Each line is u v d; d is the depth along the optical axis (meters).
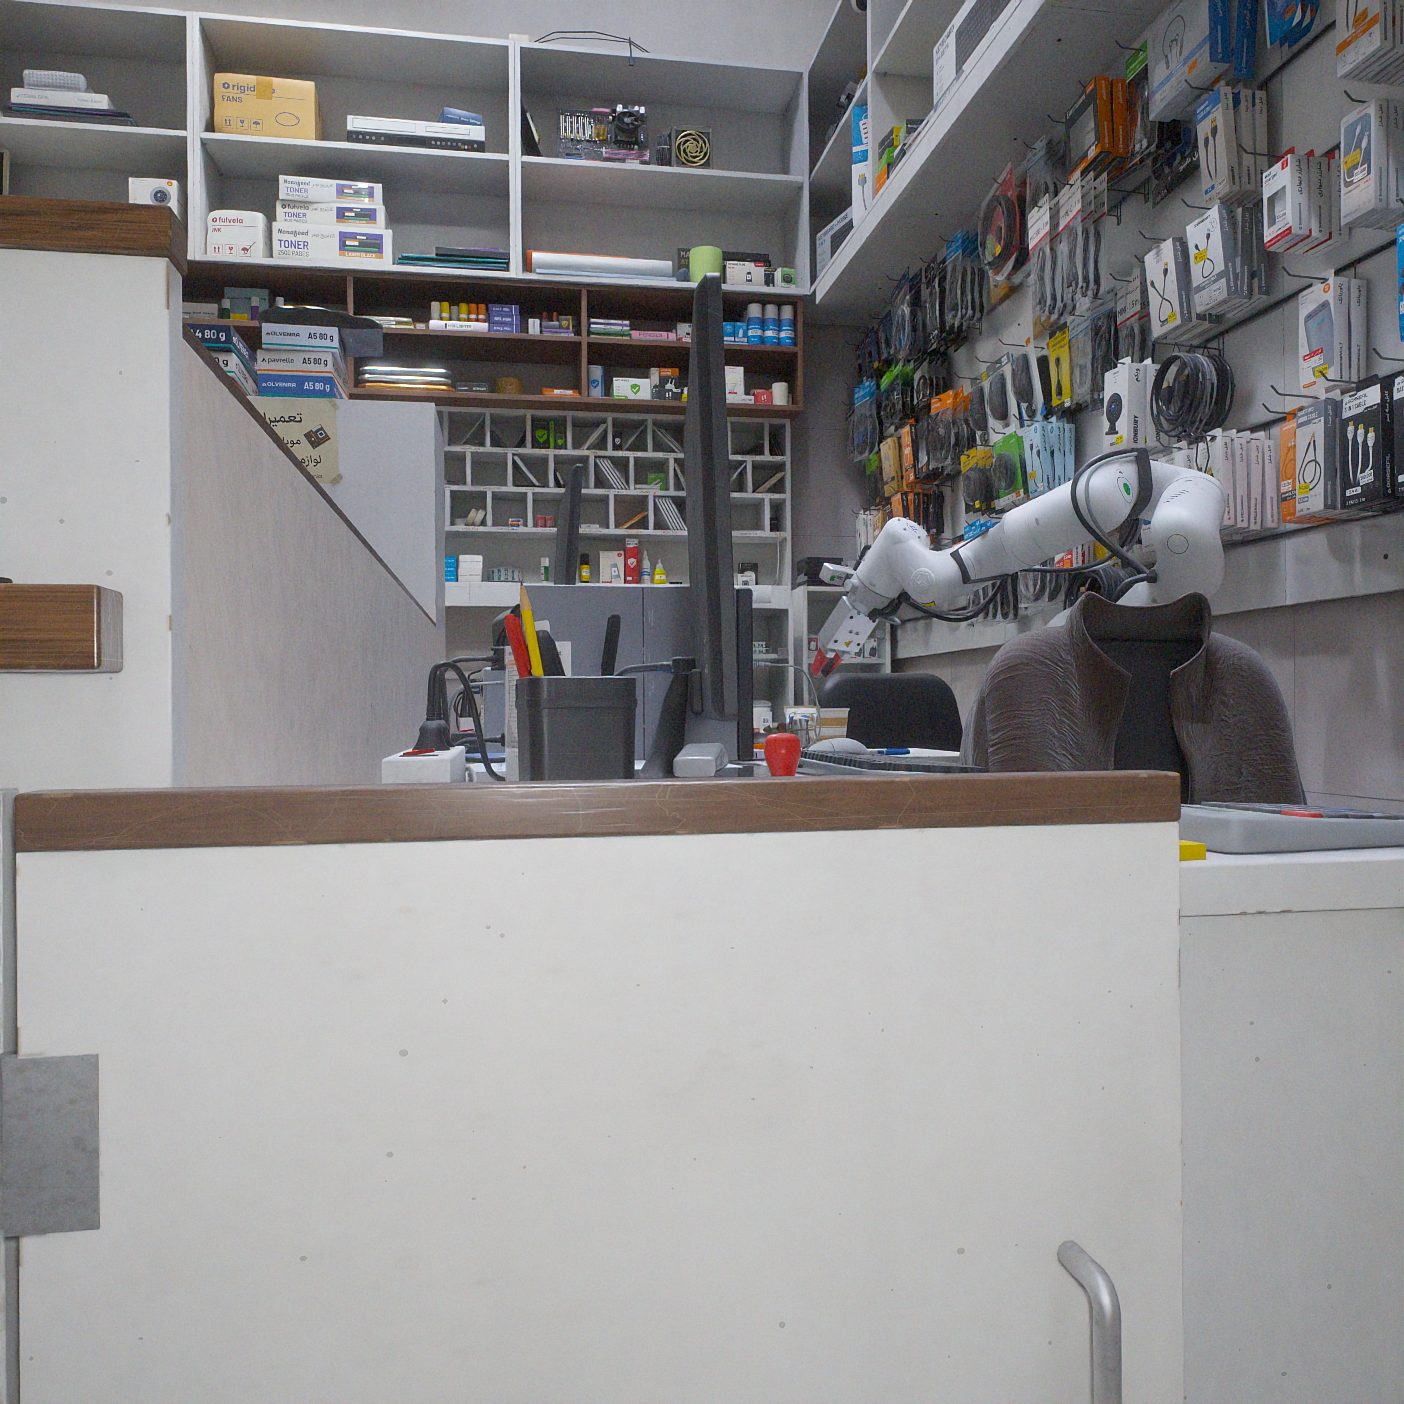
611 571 3.942
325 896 0.410
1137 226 2.435
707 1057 0.434
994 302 3.043
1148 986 0.465
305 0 3.909
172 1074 0.401
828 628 1.820
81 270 0.426
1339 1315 0.576
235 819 0.403
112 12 3.545
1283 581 1.984
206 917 0.403
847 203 4.077
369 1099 0.413
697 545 1.112
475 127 3.732
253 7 3.880
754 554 4.164
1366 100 1.657
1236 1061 0.567
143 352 0.429
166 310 0.431
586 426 4.049
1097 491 1.518
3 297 0.421
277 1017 0.407
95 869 0.397
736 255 4.090
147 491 0.429
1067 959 0.459
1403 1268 0.582
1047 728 1.244
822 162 3.770
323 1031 0.410
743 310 4.010
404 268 3.678
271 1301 0.407
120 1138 0.398
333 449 2.399
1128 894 0.464
